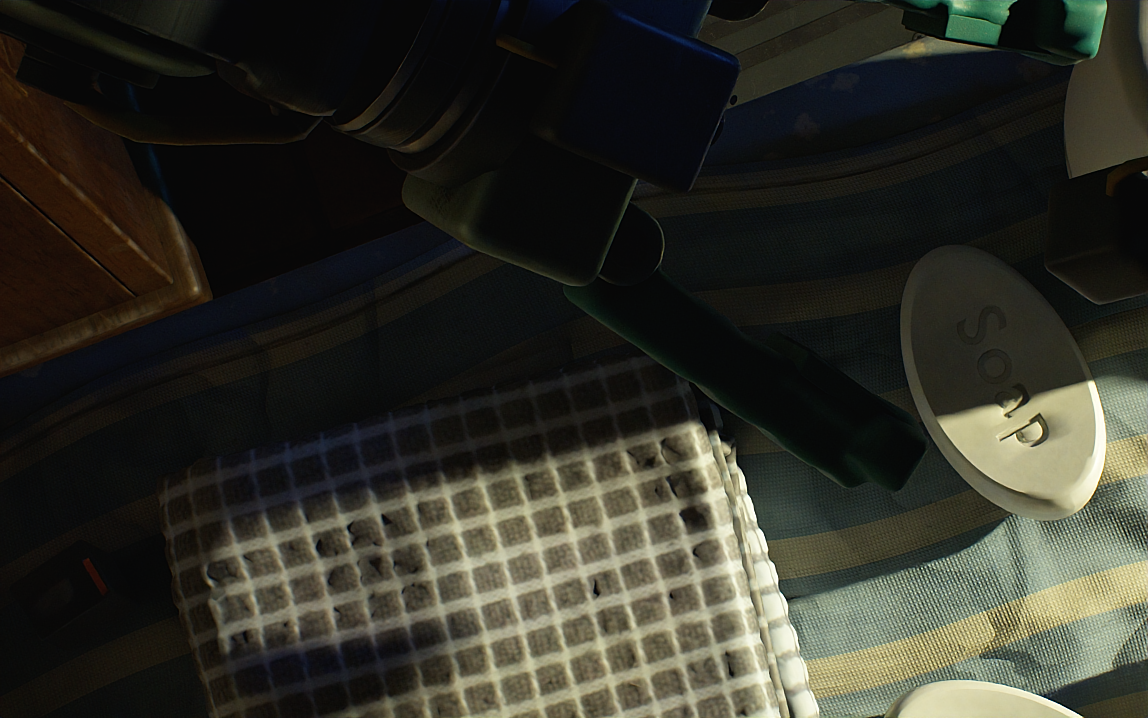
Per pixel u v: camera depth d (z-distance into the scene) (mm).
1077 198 697
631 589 899
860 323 976
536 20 619
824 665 953
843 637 954
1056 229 698
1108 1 844
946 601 955
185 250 1773
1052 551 956
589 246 648
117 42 590
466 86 622
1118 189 686
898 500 963
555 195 642
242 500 900
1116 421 964
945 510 961
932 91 992
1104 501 959
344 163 1913
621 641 895
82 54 596
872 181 985
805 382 694
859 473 706
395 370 981
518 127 627
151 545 973
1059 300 974
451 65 618
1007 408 942
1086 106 882
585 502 904
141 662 965
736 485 931
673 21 644
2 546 976
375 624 895
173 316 992
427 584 897
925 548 959
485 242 638
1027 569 956
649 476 904
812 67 1636
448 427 899
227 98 1927
